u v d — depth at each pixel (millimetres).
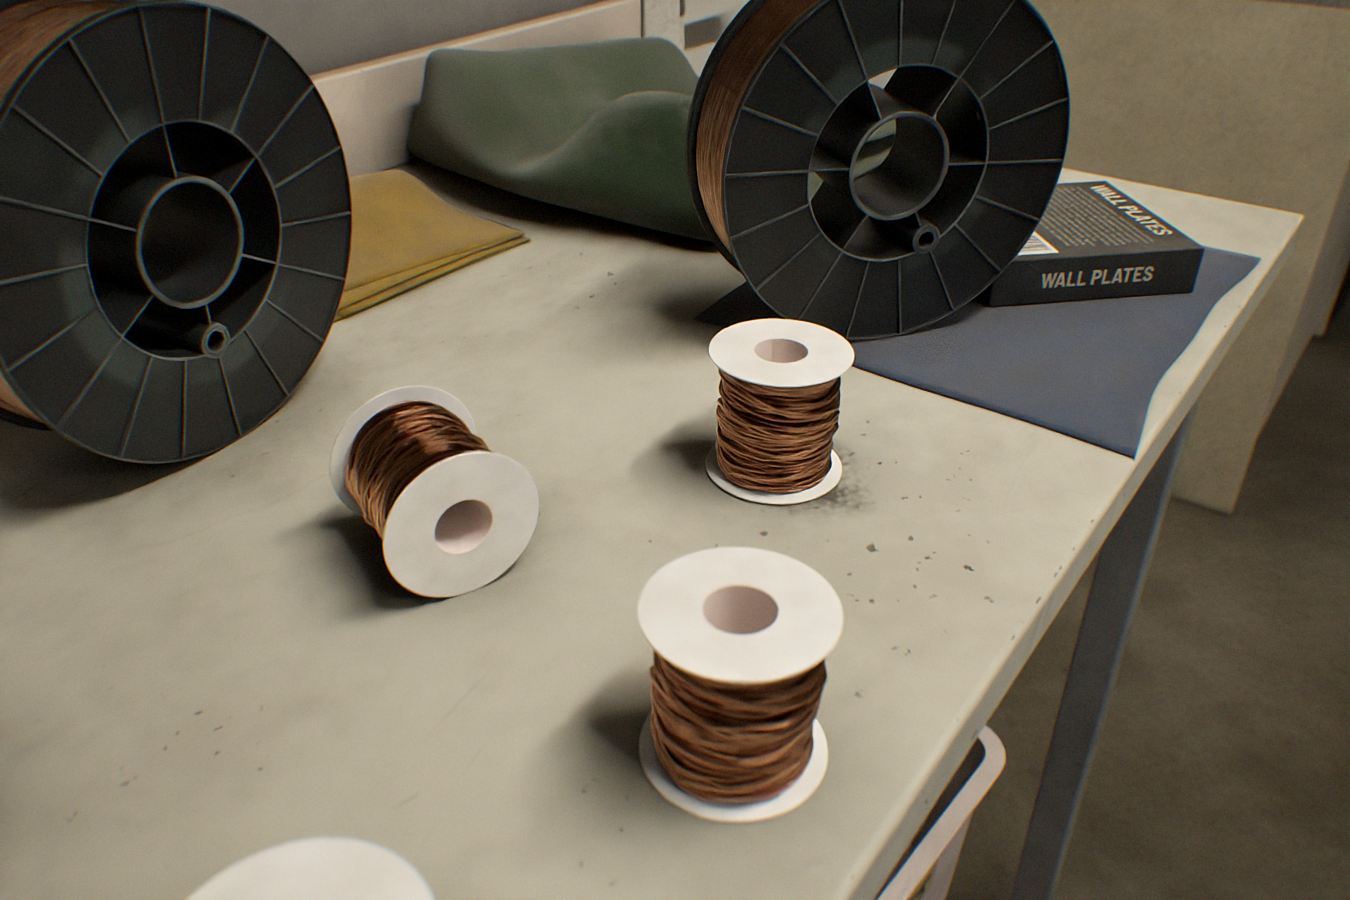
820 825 365
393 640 436
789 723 353
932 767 389
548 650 432
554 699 411
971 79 590
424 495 426
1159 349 648
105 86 449
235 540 488
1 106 416
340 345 642
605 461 544
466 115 810
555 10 1014
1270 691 1696
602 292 708
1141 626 1814
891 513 511
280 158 539
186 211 536
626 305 692
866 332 651
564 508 511
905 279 642
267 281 554
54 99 431
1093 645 1040
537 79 869
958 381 613
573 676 421
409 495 423
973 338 658
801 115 570
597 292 707
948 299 656
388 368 620
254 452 547
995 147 615
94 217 487
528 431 567
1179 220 824
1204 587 1900
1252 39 1729
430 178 880
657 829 363
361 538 490
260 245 556
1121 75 1856
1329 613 1849
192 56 481
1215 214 835
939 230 637
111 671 420
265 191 542
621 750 391
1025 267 681
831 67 562
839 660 430
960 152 631
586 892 343
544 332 660
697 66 1354
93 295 467
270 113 526
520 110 822
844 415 584
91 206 456
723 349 509
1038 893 1220
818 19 547
